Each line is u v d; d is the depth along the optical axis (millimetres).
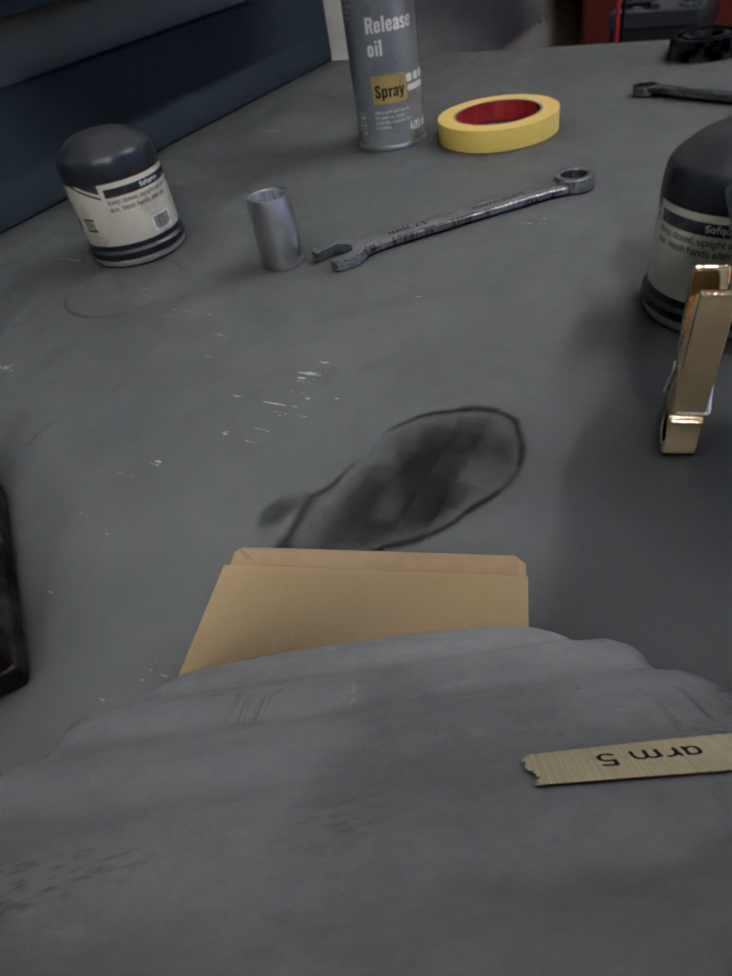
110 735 94
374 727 78
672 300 321
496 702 81
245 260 472
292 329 387
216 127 770
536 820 51
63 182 463
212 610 181
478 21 1419
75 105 629
